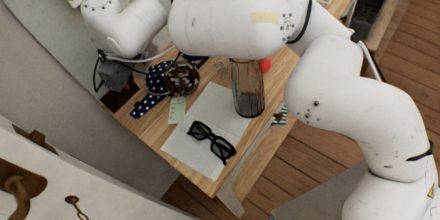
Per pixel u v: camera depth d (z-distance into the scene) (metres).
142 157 0.993
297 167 1.248
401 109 0.229
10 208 0.283
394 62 1.504
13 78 0.467
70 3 0.473
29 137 0.284
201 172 0.538
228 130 0.585
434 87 1.356
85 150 0.728
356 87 0.225
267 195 1.196
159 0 0.431
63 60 0.532
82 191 0.386
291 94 0.261
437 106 1.287
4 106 0.473
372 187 0.285
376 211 0.261
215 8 0.286
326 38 0.314
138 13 0.409
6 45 0.427
